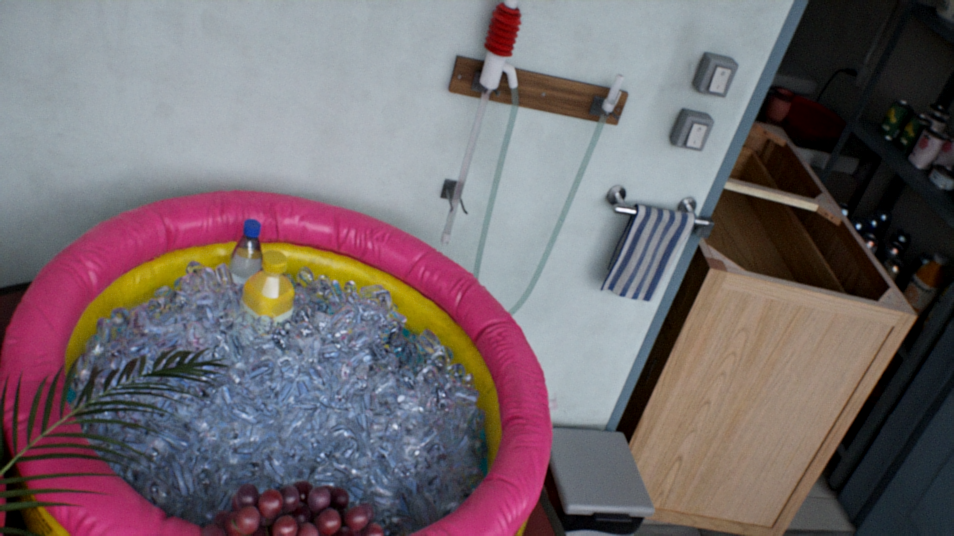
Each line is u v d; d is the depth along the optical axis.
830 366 2.446
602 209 2.052
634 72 1.877
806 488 2.682
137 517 1.089
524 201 1.991
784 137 3.120
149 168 1.753
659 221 2.012
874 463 3.003
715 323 2.331
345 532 1.143
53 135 1.676
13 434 1.105
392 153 1.852
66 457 1.098
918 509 2.779
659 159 2.012
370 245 1.722
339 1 1.658
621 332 2.277
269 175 1.818
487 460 1.538
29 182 1.715
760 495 2.692
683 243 2.162
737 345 2.377
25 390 1.188
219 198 1.641
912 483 2.805
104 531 1.075
